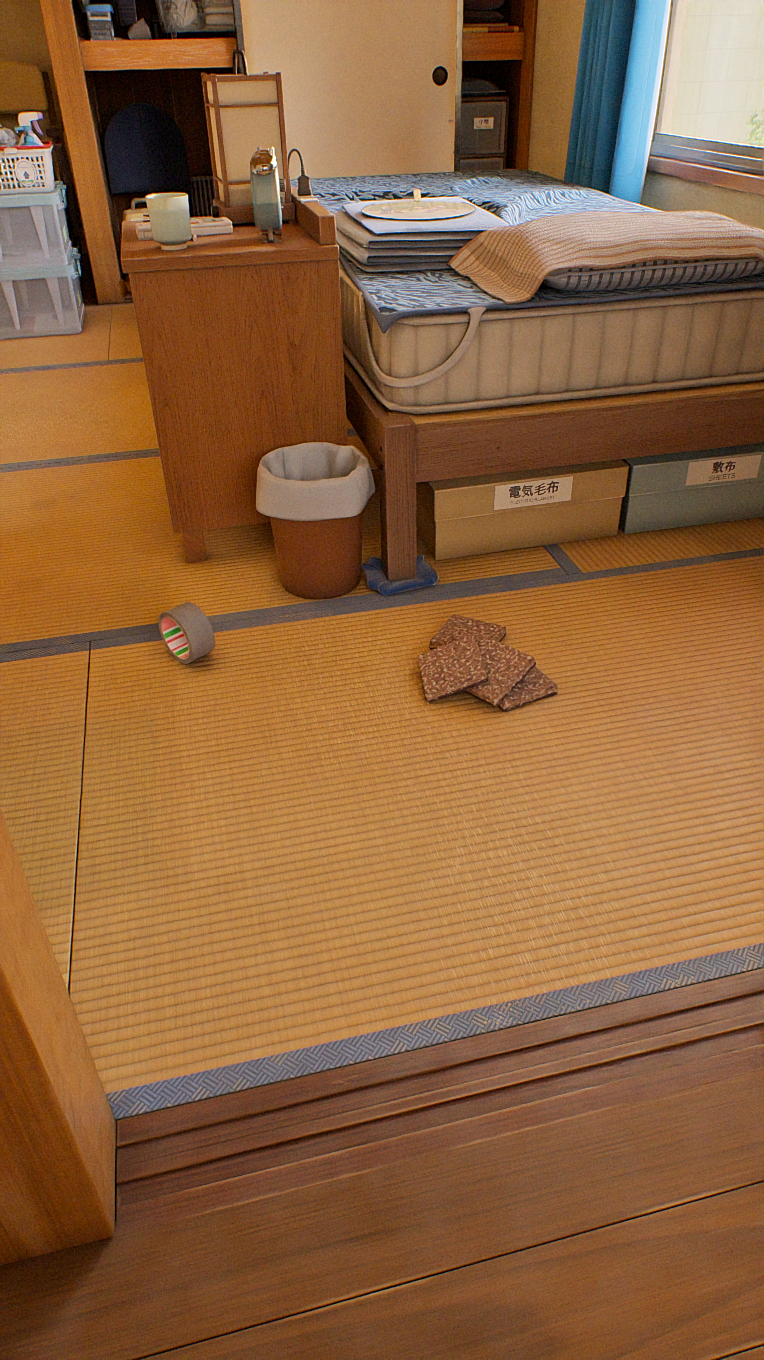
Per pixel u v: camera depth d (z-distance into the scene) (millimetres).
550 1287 785
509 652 1507
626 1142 888
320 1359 745
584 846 1218
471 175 3352
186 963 1073
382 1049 975
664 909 1126
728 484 1977
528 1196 848
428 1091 938
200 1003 1028
